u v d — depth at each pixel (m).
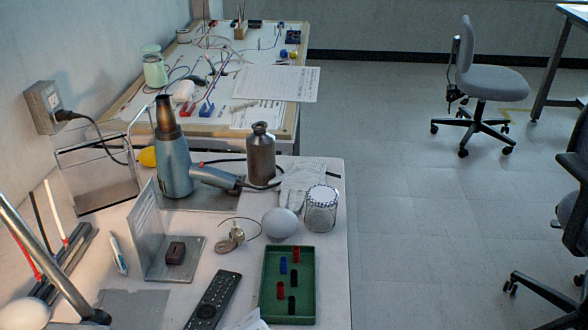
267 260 0.836
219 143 1.220
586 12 2.536
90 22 1.253
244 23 1.963
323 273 0.813
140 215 0.755
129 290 0.775
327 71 3.872
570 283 1.836
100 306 0.744
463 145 2.638
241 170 1.100
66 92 1.150
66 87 1.149
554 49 2.798
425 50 4.023
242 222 0.933
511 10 3.770
